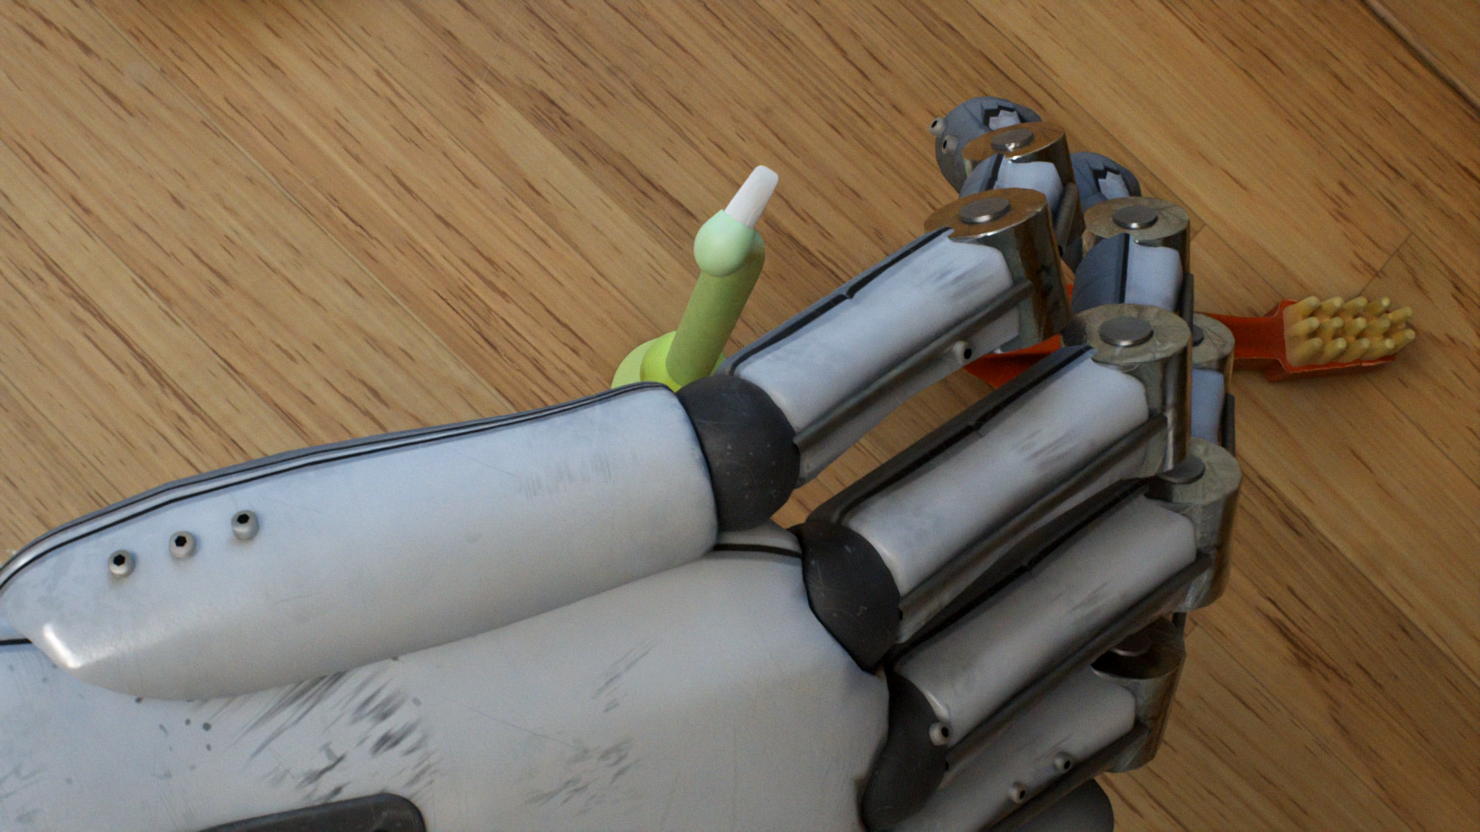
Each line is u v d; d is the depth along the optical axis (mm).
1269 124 577
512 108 553
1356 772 547
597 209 551
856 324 246
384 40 552
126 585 218
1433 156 582
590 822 234
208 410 530
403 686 225
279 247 539
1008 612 271
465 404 538
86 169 537
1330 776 546
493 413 538
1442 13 590
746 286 415
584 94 556
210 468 527
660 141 556
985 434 263
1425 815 547
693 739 233
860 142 562
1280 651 551
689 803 238
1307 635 552
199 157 541
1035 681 270
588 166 553
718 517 233
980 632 267
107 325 531
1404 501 562
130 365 529
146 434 527
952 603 269
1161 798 540
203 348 532
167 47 545
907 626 250
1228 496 290
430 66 552
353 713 223
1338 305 535
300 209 542
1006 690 266
